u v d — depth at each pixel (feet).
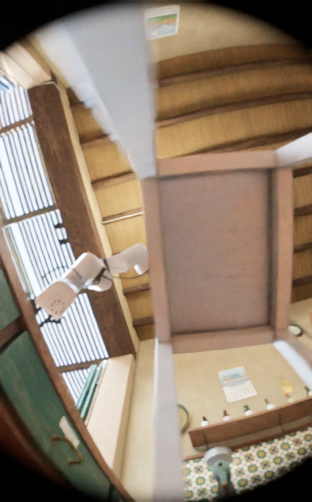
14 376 1.282
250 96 7.570
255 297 1.710
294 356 1.373
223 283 1.688
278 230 1.505
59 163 6.629
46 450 1.293
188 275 1.676
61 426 1.547
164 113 7.708
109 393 6.149
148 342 9.193
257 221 1.599
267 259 1.652
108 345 7.787
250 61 7.307
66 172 6.682
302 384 5.214
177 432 0.925
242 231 1.613
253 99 7.338
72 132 7.232
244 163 1.415
